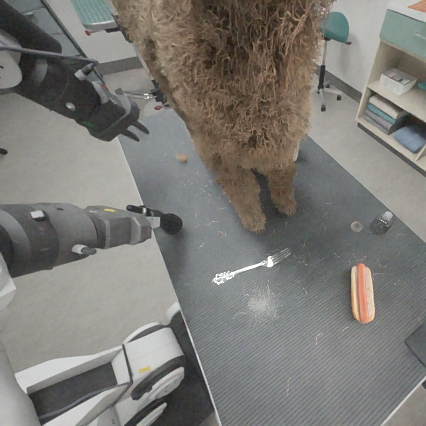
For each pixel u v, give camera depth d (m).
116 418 0.814
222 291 0.485
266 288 0.489
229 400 0.385
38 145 1.993
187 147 0.742
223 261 0.523
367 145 1.994
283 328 0.445
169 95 0.467
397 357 0.418
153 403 0.779
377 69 1.721
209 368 0.410
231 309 0.465
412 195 1.683
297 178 0.663
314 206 0.608
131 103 0.463
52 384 0.476
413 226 1.536
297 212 0.597
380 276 0.502
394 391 0.392
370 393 0.390
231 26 0.175
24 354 1.152
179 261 0.523
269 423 0.370
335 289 0.487
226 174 0.387
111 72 2.681
